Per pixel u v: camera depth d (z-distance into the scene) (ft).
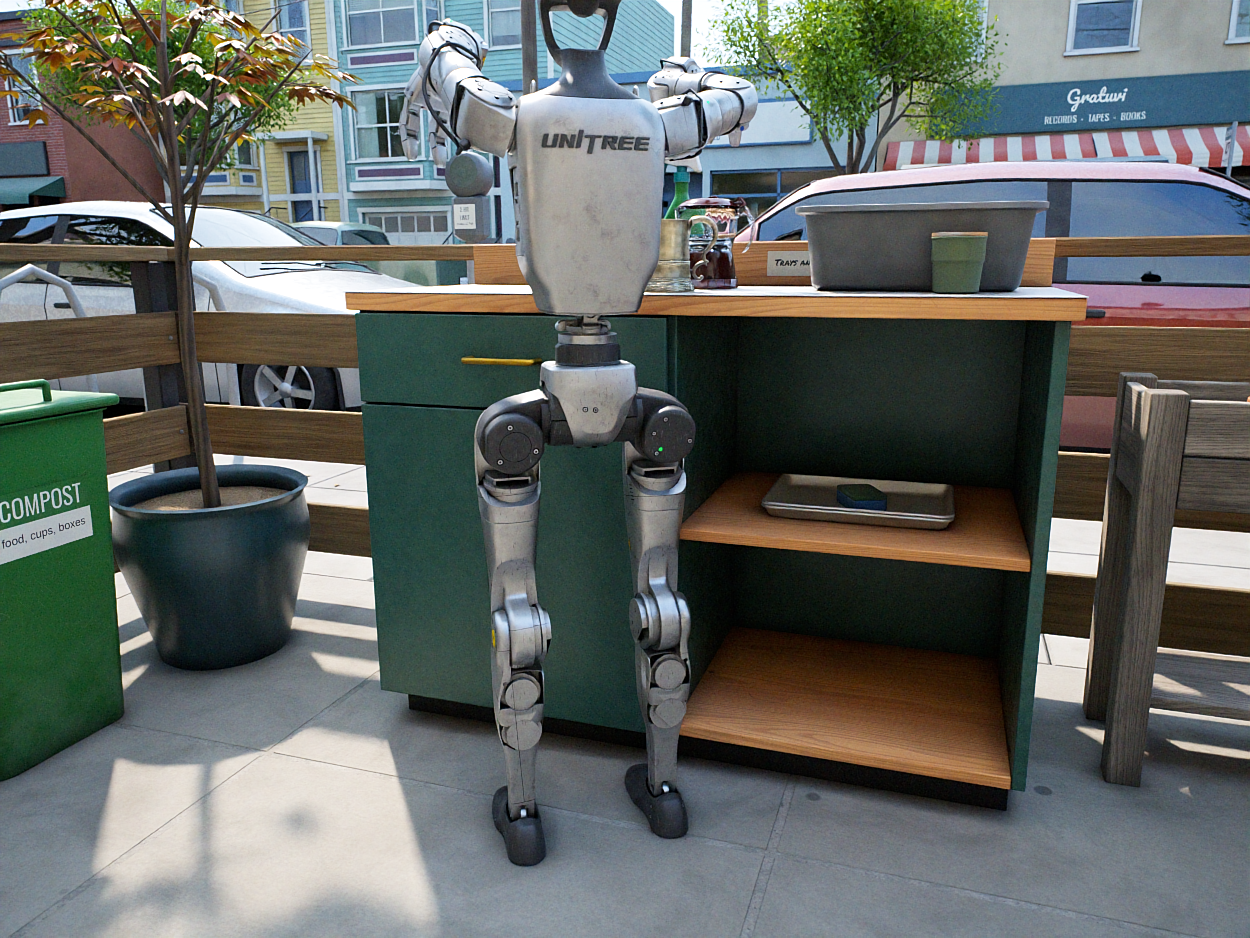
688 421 4.482
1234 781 5.394
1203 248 5.696
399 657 5.937
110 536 5.971
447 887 4.498
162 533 6.430
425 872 4.609
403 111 5.069
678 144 4.220
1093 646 6.022
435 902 4.394
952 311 4.437
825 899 4.404
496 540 4.478
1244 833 4.909
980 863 4.664
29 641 5.484
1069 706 6.293
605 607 5.381
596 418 4.289
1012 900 4.404
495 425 4.224
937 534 5.080
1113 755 5.335
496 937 4.166
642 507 4.657
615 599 5.349
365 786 5.365
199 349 8.376
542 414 4.307
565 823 5.002
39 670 5.567
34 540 5.445
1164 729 5.986
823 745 5.218
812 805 5.159
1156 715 6.169
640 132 4.037
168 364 8.346
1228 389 5.551
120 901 4.420
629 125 4.017
